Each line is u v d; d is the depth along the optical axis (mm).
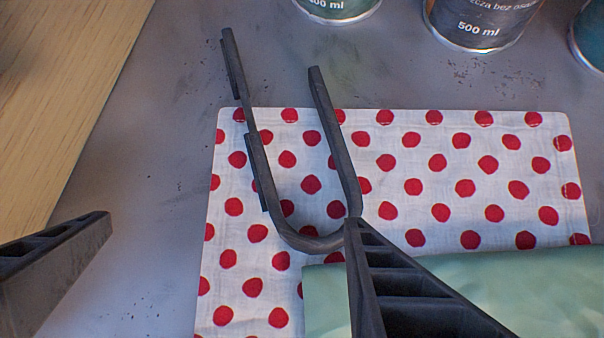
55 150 232
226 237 234
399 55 269
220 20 285
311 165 246
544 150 242
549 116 249
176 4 292
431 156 244
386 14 281
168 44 281
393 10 281
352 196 216
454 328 78
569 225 227
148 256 233
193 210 241
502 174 238
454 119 251
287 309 219
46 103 217
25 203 220
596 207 230
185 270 230
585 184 235
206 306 222
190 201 243
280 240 232
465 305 77
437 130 249
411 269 91
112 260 233
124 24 264
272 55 274
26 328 93
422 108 256
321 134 252
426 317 78
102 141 259
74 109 239
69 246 109
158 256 233
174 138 257
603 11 234
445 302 78
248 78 269
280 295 222
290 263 227
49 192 235
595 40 244
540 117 249
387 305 78
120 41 264
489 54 266
